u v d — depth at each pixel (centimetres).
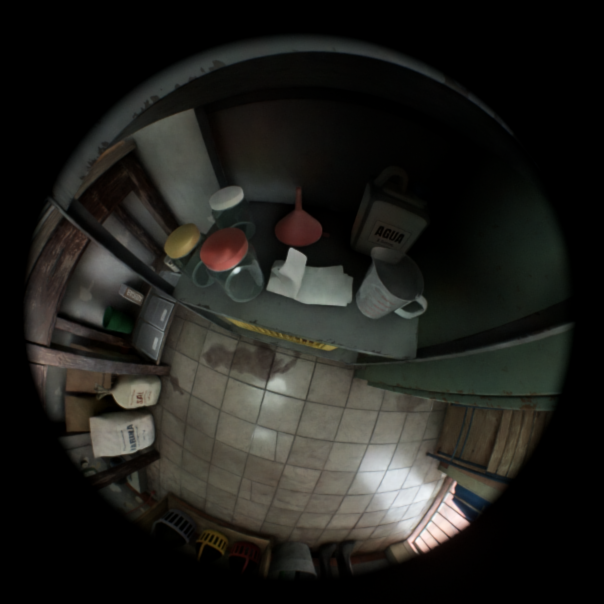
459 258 21.6
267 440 60.9
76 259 14.9
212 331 79.7
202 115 13.7
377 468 52.4
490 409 31.2
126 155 15.6
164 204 43.5
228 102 12.8
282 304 31.4
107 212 20.7
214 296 32.0
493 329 10.5
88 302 37.7
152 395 58.1
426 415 61.8
